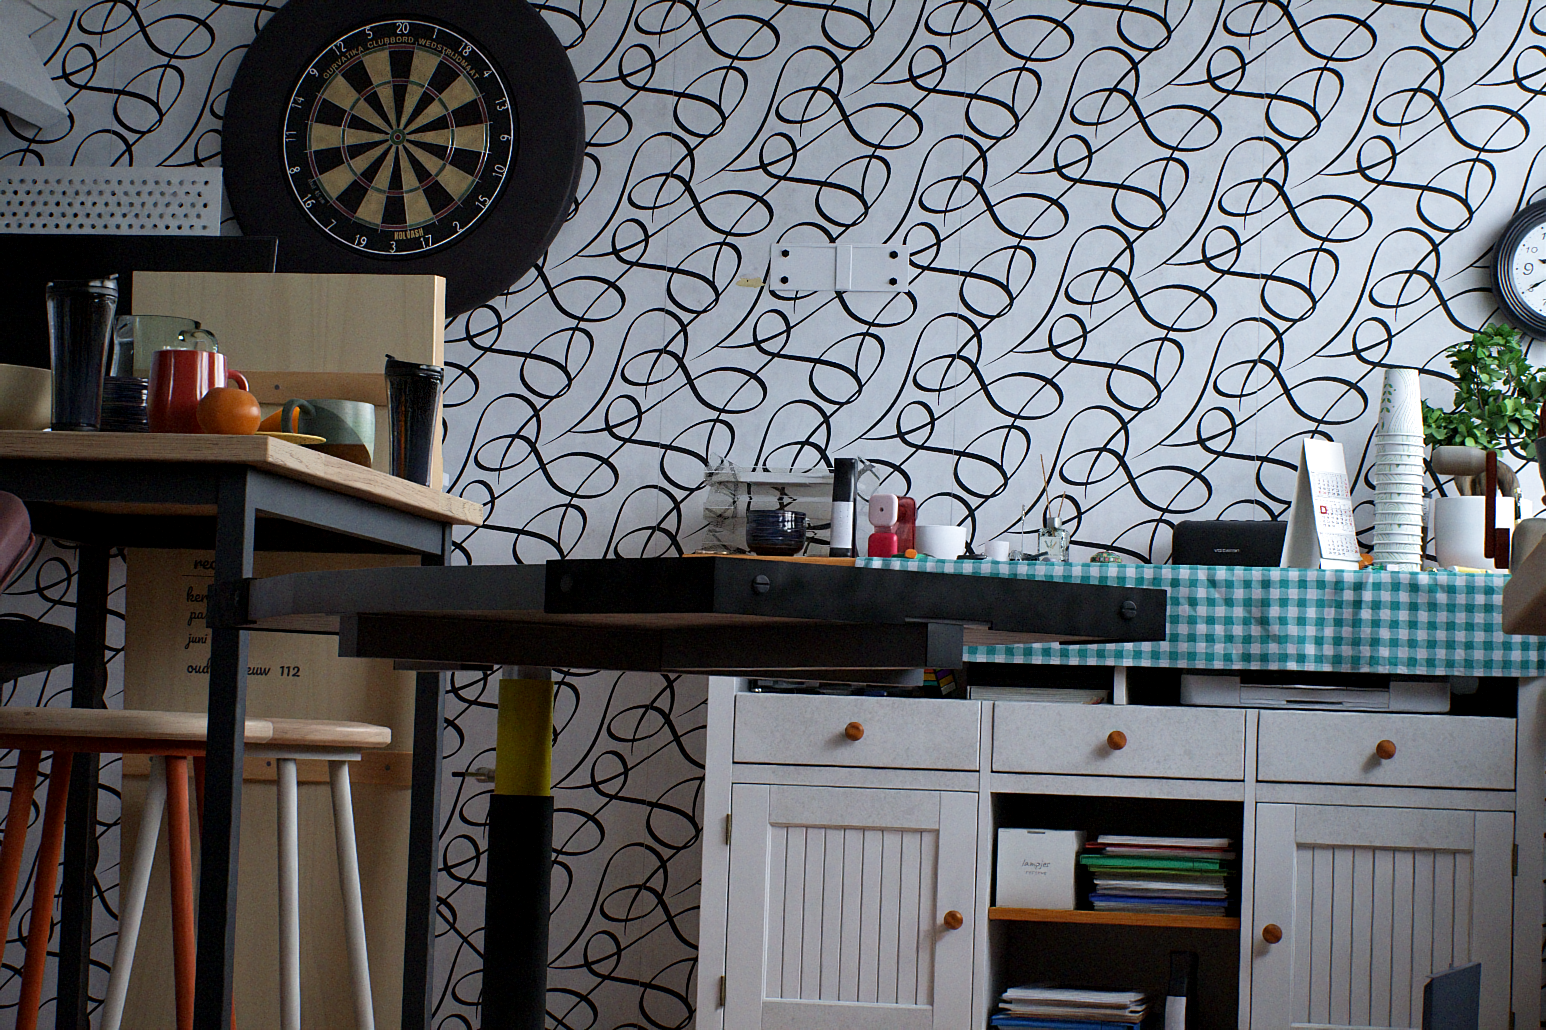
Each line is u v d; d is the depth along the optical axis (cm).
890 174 627.0
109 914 640.2
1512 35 610.9
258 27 648.5
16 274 636.9
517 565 241.2
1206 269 616.5
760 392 627.8
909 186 626.3
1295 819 562.6
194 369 352.7
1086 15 623.4
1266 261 614.9
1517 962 555.1
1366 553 608.2
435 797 417.9
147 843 395.0
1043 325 620.5
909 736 573.4
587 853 626.6
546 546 632.1
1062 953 607.3
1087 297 619.6
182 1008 352.9
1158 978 604.3
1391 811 560.2
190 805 431.8
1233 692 567.9
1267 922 562.0
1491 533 201.5
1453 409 607.7
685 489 628.7
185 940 354.2
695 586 228.9
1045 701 573.5
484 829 630.0
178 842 355.9
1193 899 568.4
